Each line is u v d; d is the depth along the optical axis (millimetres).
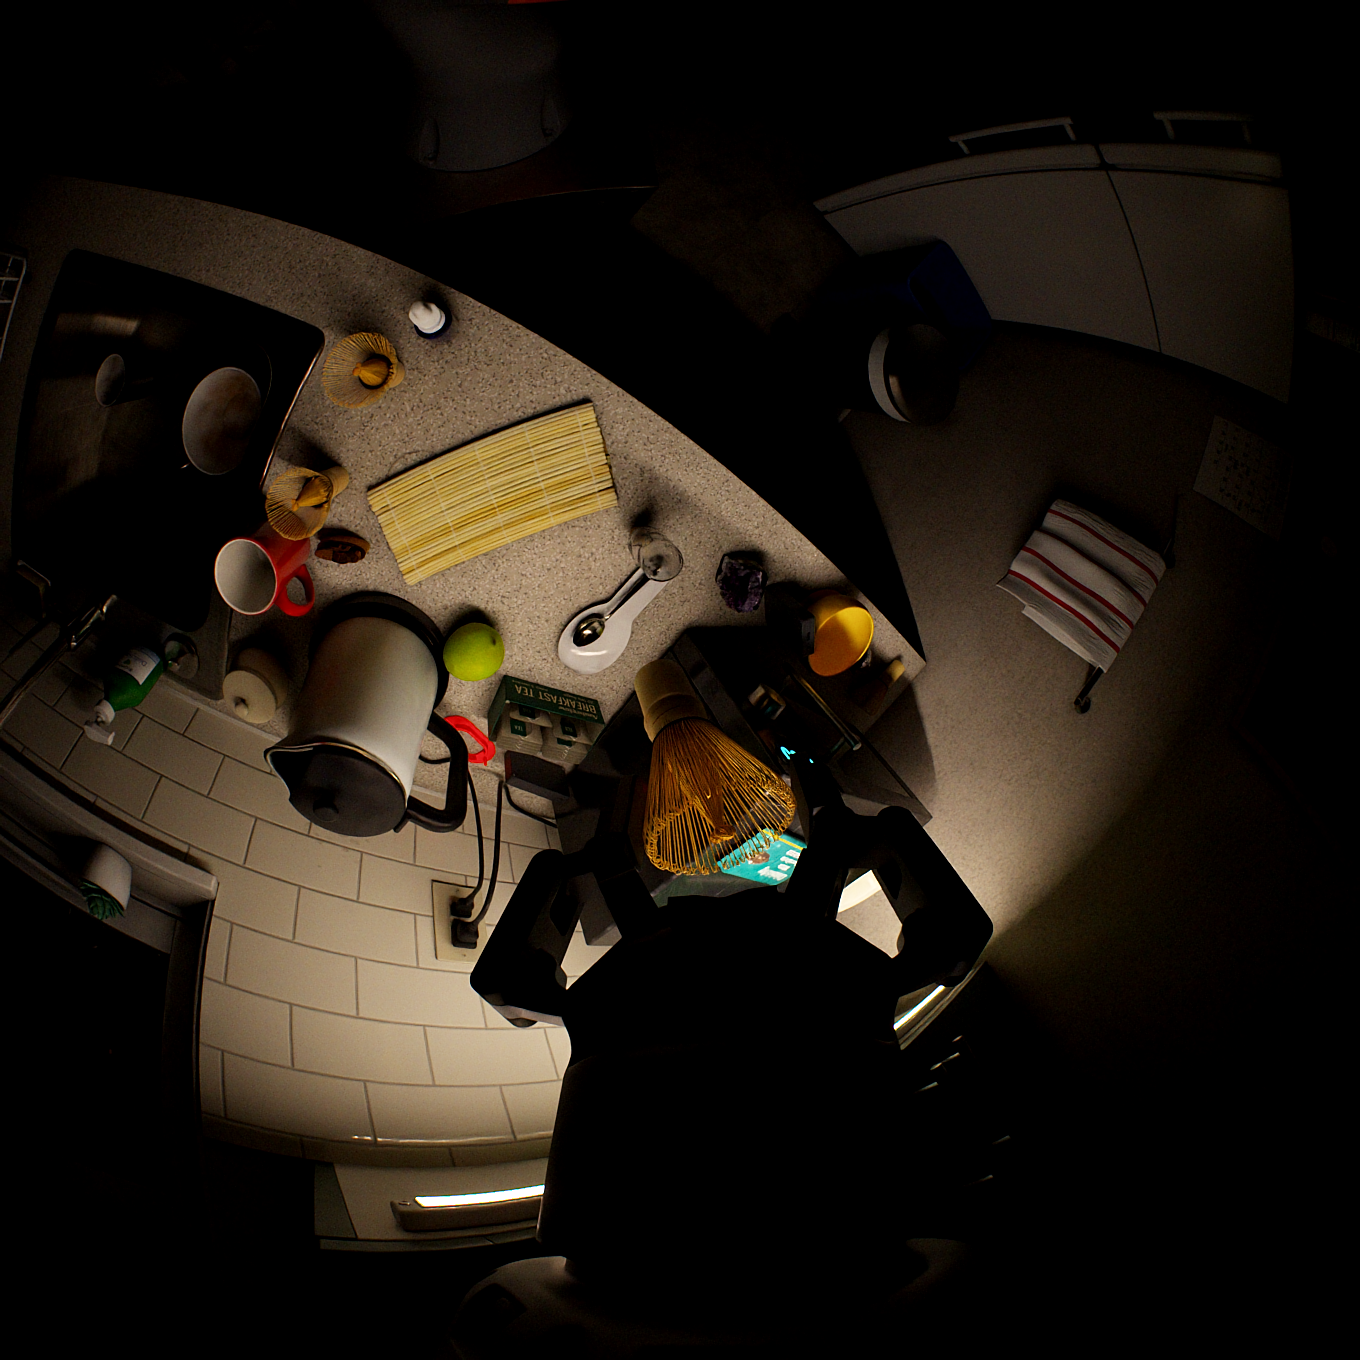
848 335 913
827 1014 72
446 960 401
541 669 552
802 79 441
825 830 127
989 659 733
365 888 408
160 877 202
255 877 304
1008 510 772
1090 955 371
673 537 508
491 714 540
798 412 1344
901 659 797
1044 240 407
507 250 636
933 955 83
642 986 89
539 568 476
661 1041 74
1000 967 486
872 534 1067
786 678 595
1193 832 307
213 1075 99
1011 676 685
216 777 342
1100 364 575
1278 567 217
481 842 475
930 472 972
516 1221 69
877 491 1097
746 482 1450
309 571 374
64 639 160
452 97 116
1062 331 668
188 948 209
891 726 858
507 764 584
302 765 324
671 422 1251
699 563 540
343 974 301
